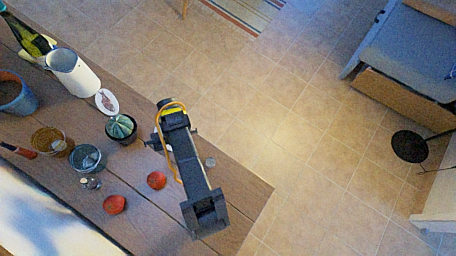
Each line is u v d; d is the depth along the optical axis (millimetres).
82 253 621
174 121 600
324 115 2074
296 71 2205
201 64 2135
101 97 1000
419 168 1985
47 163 903
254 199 925
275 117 2024
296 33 2356
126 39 2144
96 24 2164
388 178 1931
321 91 2155
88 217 854
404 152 2001
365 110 2127
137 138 965
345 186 1875
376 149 2008
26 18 1102
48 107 975
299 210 1779
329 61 2277
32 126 944
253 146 1915
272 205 1770
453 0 1962
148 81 2025
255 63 2194
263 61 2210
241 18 2351
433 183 1863
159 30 2213
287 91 2123
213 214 513
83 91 962
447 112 1866
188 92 2026
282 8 2447
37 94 989
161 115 652
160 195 898
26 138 927
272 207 1766
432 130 2055
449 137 2019
